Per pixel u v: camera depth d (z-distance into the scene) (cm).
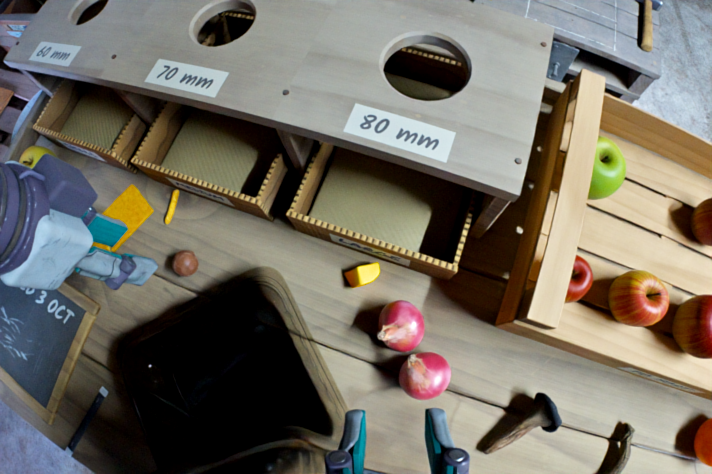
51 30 39.8
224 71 35.4
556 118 44.4
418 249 43.5
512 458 38.8
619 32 95.8
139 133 47.8
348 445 21.2
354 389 41.7
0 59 168.6
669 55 145.3
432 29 35.5
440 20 35.8
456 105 33.1
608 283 42.4
